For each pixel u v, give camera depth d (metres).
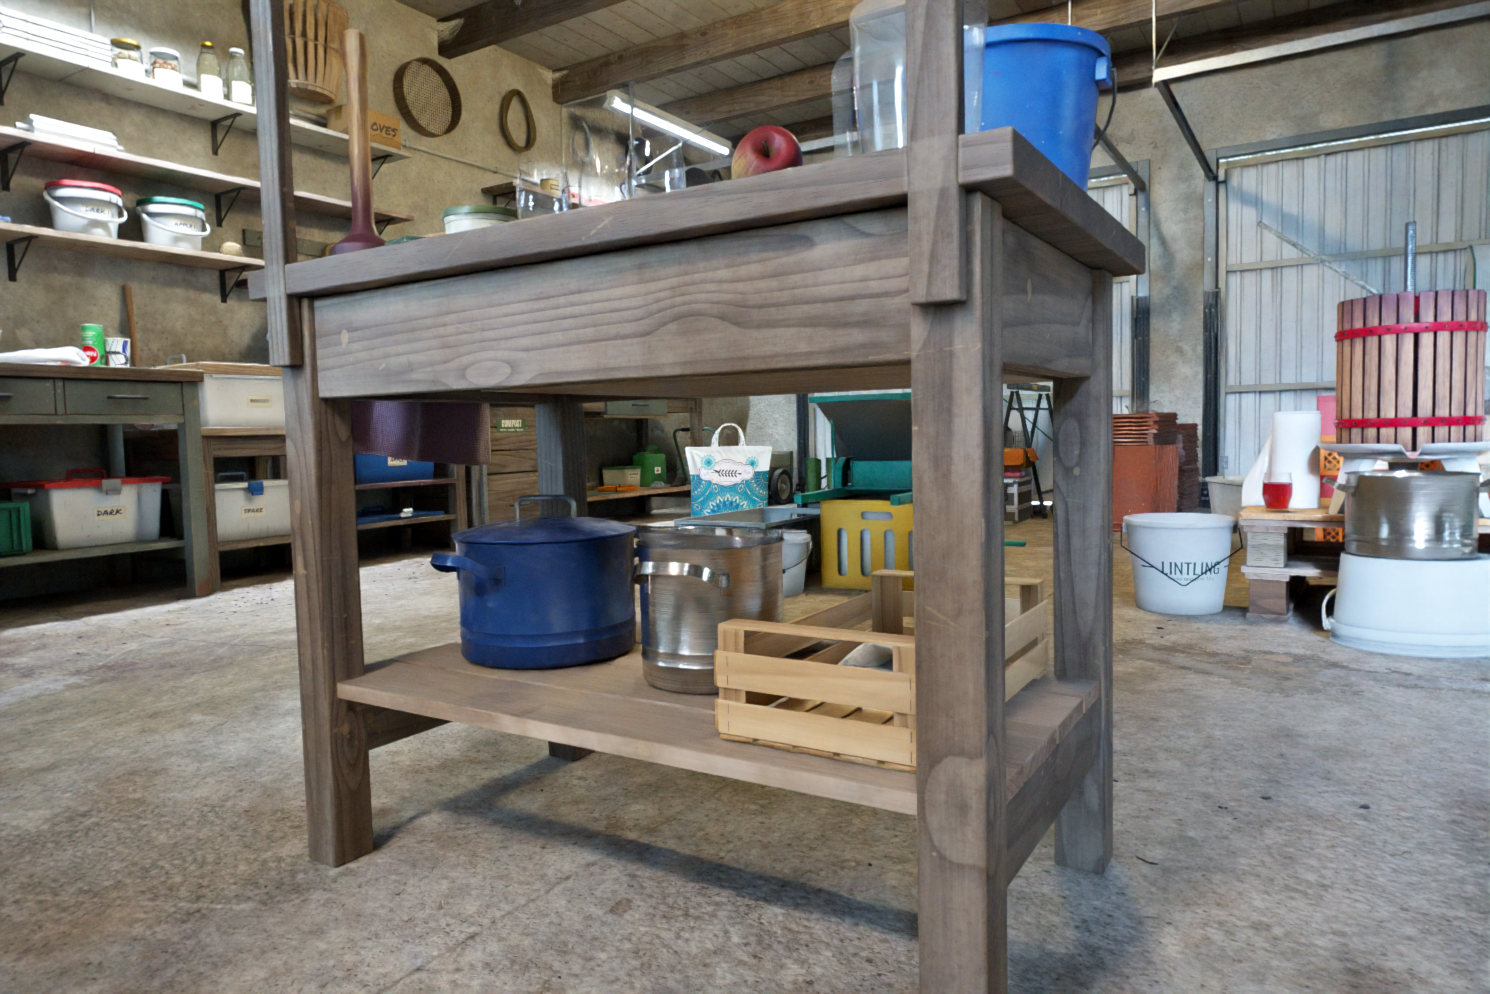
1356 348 2.406
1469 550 2.109
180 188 3.922
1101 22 4.910
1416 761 1.478
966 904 0.755
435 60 4.919
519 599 1.220
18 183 3.442
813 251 0.799
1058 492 1.128
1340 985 0.901
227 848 1.268
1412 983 0.901
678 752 0.916
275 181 1.134
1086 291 1.068
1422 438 2.309
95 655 2.466
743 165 0.882
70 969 0.984
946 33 0.695
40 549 3.200
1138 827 1.263
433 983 0.942
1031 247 0.875
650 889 1.125
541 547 1.215
